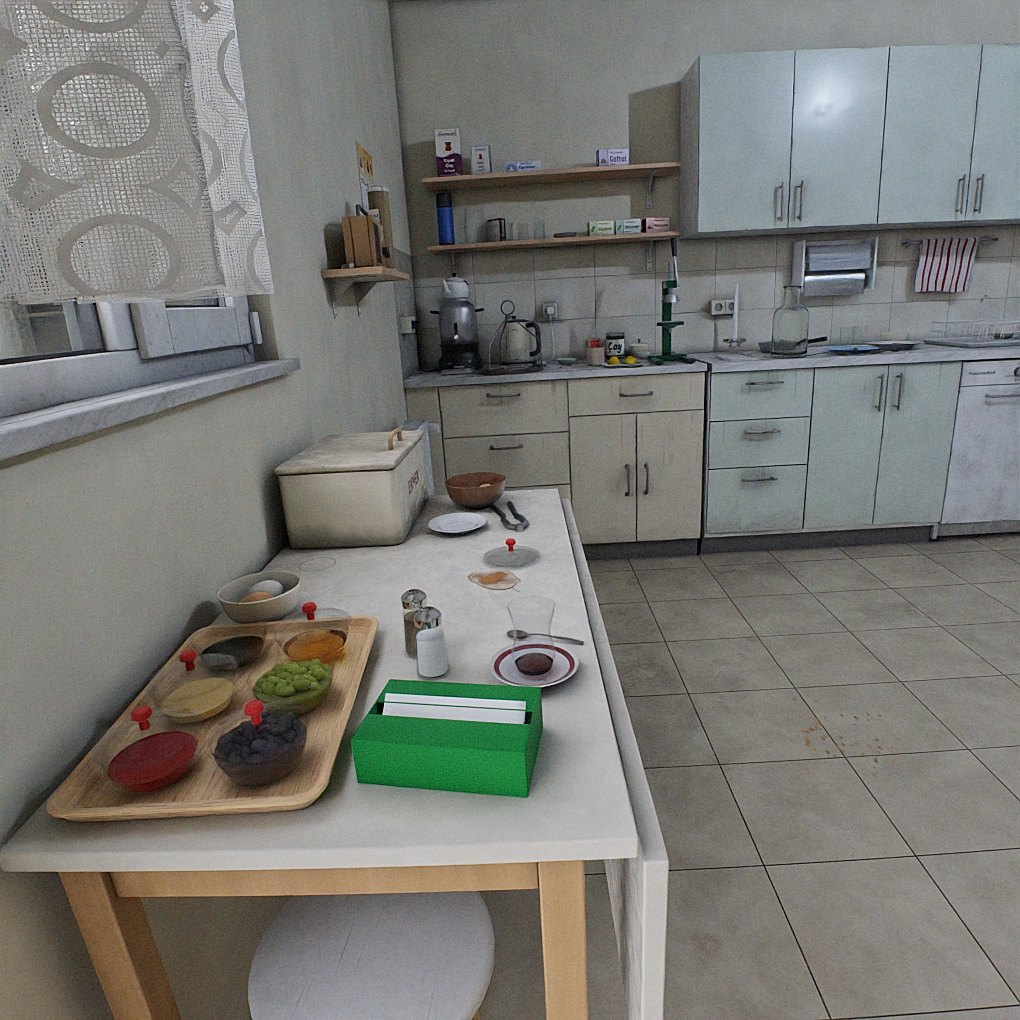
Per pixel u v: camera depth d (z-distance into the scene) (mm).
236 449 1131
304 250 1554
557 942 613
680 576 2880
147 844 560
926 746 1711
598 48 2929
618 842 540
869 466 2907
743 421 2854
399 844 548
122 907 626
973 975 1118
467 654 849
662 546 3096
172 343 992
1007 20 2860
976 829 1432
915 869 1346
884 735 1767
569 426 2876
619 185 3102
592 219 3150
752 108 2706
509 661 810
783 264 3199
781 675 2085
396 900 850
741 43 2914
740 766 1693
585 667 801
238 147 609
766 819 1512
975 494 2940
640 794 623
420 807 589
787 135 2735
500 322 3300
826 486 2937
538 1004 1134
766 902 1300
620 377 2809
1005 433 2854
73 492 708
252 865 552
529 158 3072
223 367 1205
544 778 616
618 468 2929
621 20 2894
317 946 791
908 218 2824
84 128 474
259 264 644
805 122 2718
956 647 2169
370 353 2208
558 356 3347
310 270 1594
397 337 2724
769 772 1663
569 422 2870
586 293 3253
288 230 1447
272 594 973
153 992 664
